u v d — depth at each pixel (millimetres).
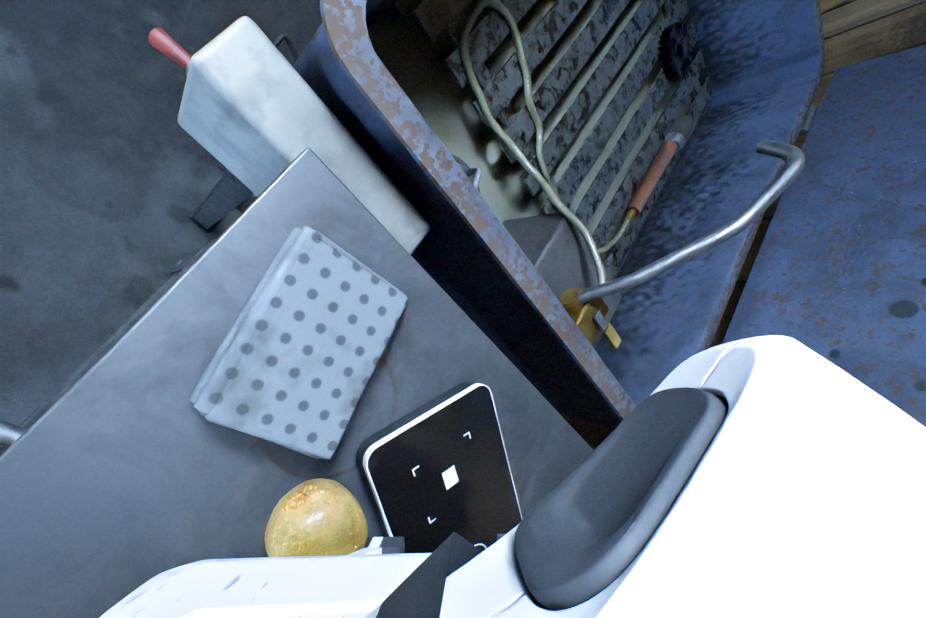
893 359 429
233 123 250
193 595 123
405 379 264
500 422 318
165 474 191
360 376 220
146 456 186
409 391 267
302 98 251
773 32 705
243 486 212
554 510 54
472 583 51
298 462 228
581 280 509
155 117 873
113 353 176
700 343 523
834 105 673
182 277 189
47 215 790
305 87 252
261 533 219
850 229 535
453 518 272
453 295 438
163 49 262
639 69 661
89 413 173
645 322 593
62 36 786
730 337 534
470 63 452
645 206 704
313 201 221
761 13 694
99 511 178
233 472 208
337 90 265
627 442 55
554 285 479
